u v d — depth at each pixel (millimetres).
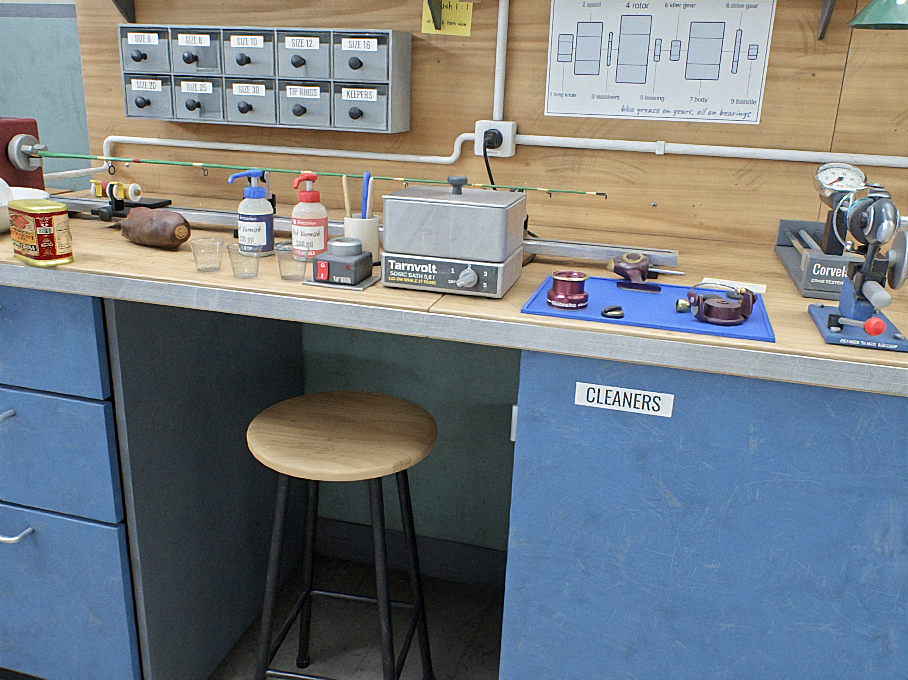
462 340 980
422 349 1770
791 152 1417
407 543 1443
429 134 1604
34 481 1294
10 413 1251
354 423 1296
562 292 980
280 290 1032
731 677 1053
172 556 1405
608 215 1554
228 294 1048
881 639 981
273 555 1273
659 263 1195
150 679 1387
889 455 913
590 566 1061
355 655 1662
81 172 1724
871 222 884
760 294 1092
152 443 1307
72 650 1389
